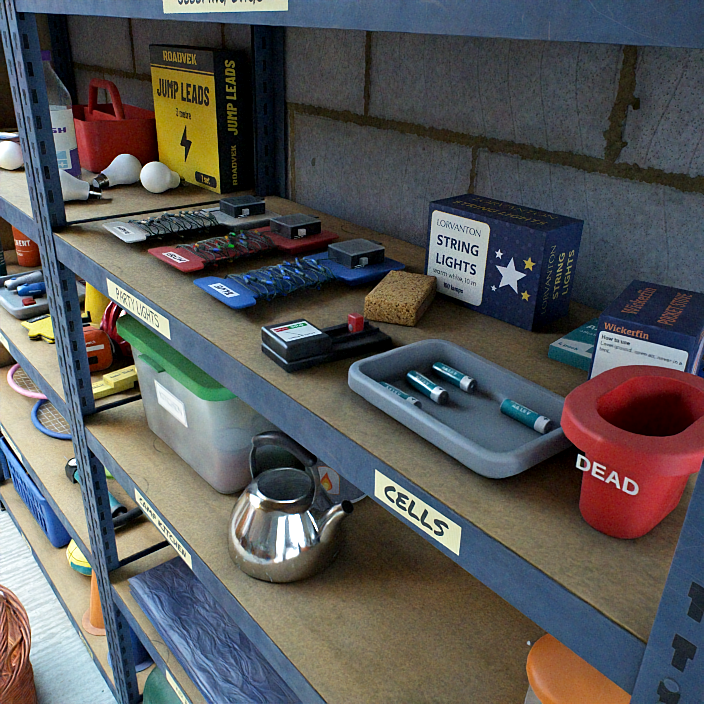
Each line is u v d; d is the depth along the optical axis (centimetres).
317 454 64.1
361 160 117.1
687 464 42.9
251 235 106.1
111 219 118.6
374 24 44.5
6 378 219.9
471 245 83.7
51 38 202.3
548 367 72.8
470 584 93.7
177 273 95.2
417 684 79.4
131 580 138.0
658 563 46.7
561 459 57.5
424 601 90.7
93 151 148.2
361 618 87.8
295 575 92.4
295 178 133.2
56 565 205.0
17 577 213.7
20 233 197.0
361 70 111.5
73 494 168.6
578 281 90.4
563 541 48.3
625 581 45.0
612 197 83.7
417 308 80.9
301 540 91.5
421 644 84.5
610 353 57.9
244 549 92.5
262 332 72.4
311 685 79.1
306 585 92.6
